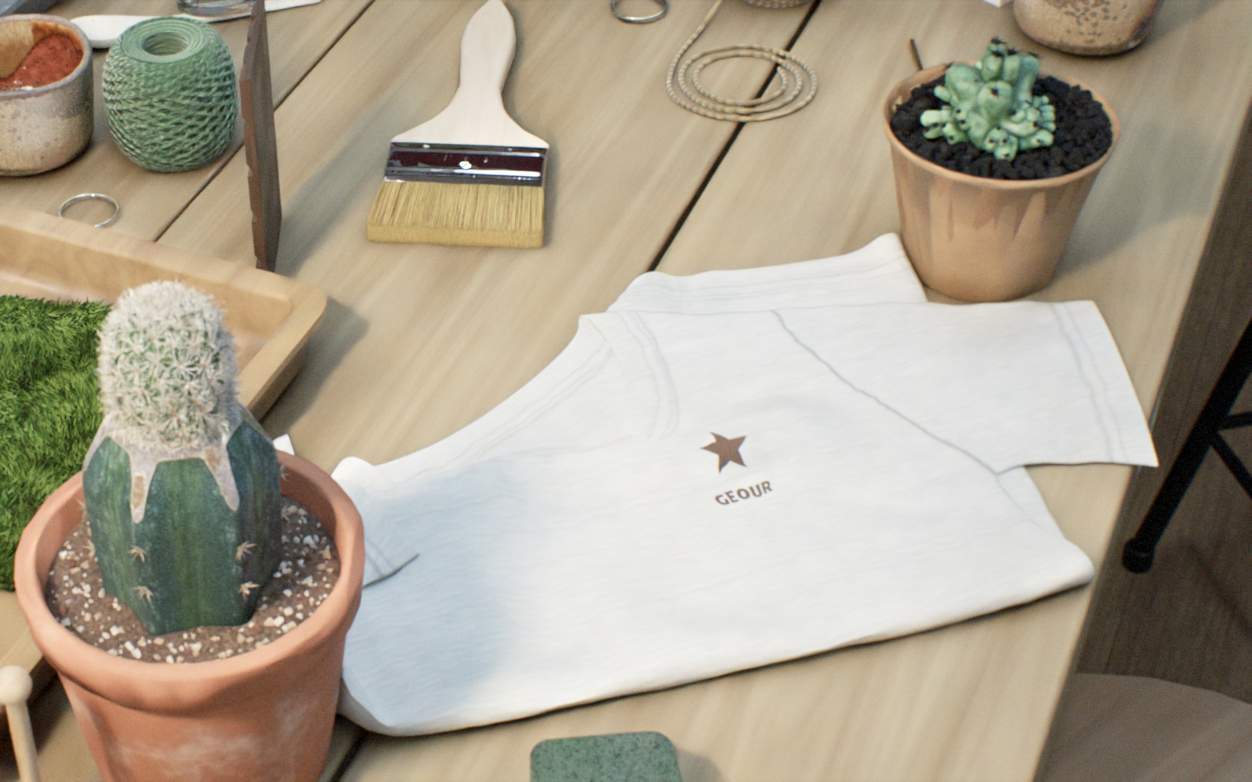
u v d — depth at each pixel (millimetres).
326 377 999
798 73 1167
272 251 1054
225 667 726
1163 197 1066
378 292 1046
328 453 959
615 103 1160
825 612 859
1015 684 833
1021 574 859
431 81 1188
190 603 749
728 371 975
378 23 1238
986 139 976
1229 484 2016
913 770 804
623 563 885
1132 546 1929
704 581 876
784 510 904
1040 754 808
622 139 1133
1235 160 1128
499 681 833
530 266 1054
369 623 858
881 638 848
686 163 1113
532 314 1025
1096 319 993
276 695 748
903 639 854
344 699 819
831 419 939
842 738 817
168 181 1129
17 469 932
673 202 1088
